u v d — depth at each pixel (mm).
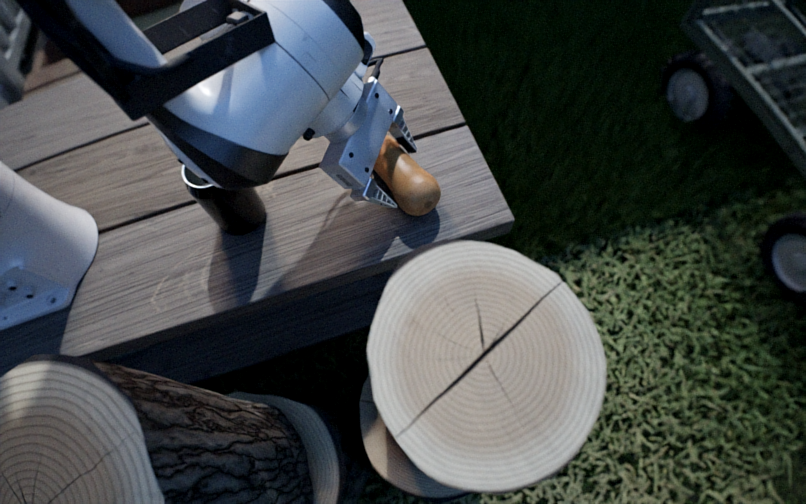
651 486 926
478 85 1325
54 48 1301
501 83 1332
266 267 541
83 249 537
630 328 1043
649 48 1369
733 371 996
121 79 234
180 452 268
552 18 1531
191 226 568
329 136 465
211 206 481
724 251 1115
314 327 904
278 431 511
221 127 289
